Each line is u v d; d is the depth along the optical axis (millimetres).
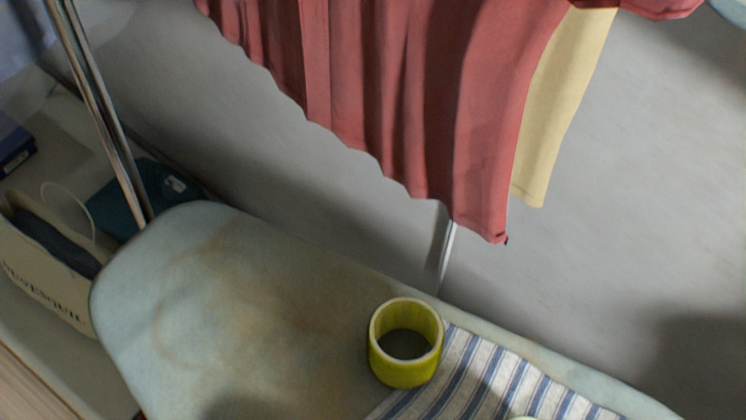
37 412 1629
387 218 1285
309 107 681
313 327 784
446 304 806
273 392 751
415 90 557
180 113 1573
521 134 659
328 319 788
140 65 1539
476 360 771
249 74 1258
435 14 494
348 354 771
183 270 808
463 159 566
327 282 808
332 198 1373
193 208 845
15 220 1562
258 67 1222
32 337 1564
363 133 665
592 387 765
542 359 777
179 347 769
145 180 1706
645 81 735
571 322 1125
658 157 791
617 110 784
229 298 795
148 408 744
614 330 1064
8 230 1519
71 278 1477
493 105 506
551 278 1079
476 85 499
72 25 746
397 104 594
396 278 1427
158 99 1601
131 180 971
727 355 938
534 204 718
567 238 990
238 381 754
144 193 1013
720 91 688
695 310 919
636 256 923
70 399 1508
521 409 750
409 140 606
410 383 744
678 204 818
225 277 806
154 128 1739
